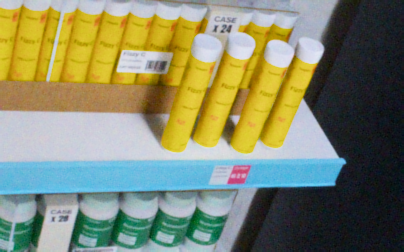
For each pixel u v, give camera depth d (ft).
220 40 3.326
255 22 3.359
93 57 3.193
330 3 4.493
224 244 5.499
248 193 5.257
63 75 3.194
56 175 3.050
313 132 3.724
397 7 4.030
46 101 3.200
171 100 3.433
